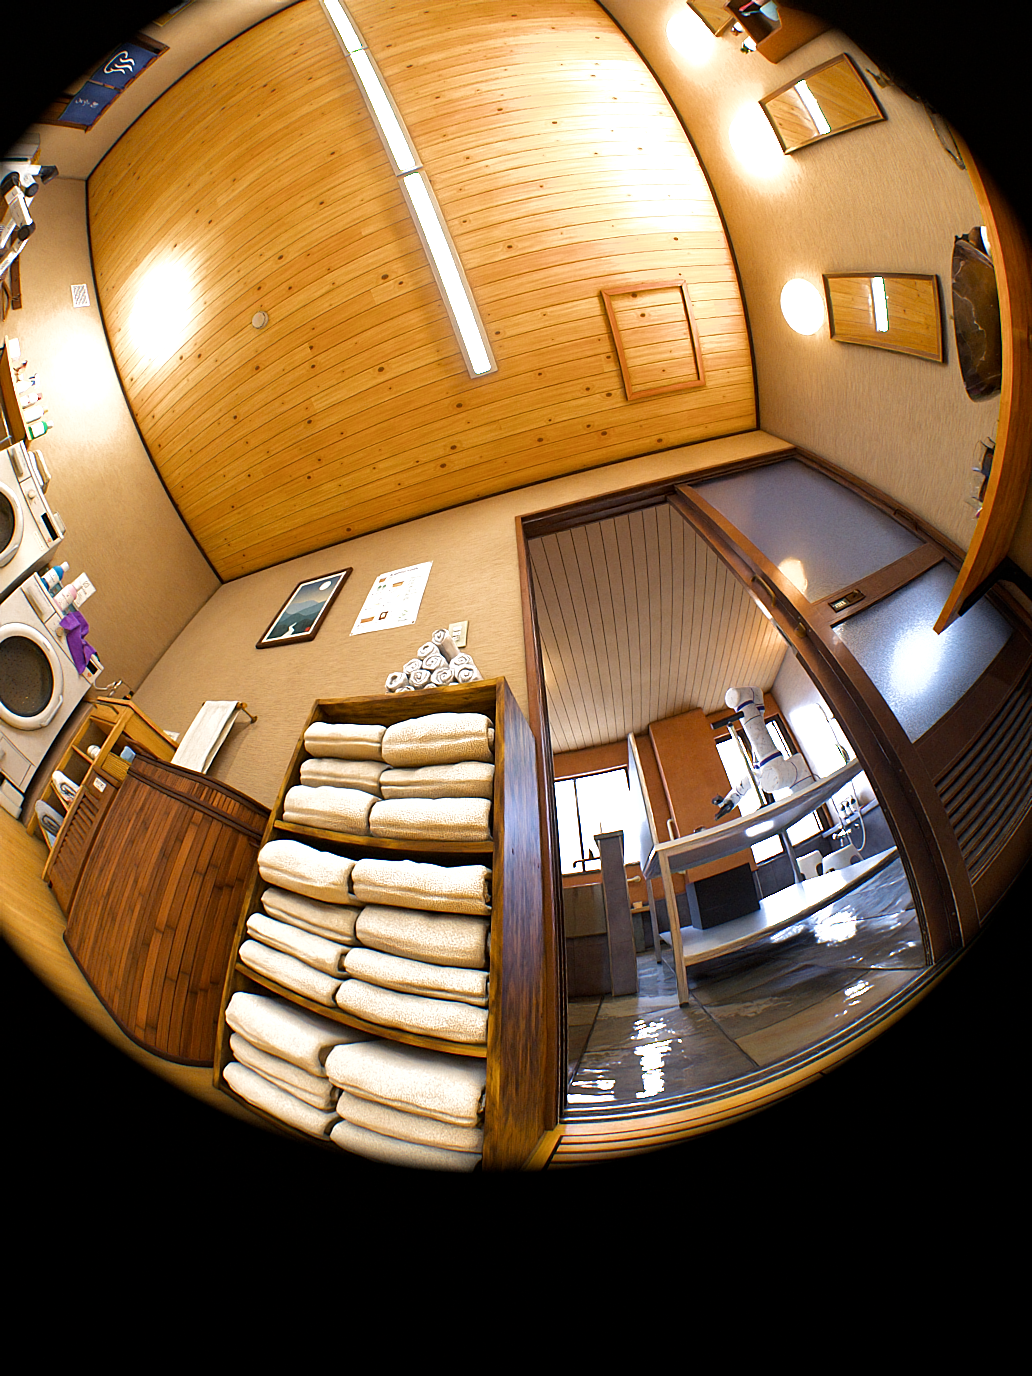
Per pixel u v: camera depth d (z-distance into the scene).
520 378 1.737
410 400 1.806
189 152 0.695
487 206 1.241
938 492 0.554
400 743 0.507
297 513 2.176
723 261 1.271
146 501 1.846
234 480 2.045
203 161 0.790
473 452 1.959
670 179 1.044
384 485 2.071
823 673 0.602
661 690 3.188
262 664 1.320
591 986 0.717
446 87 0.769
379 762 0.525
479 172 1.126
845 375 0.896
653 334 1.562
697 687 3.194
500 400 1.802
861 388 0.830
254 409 1.797
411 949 0.233
